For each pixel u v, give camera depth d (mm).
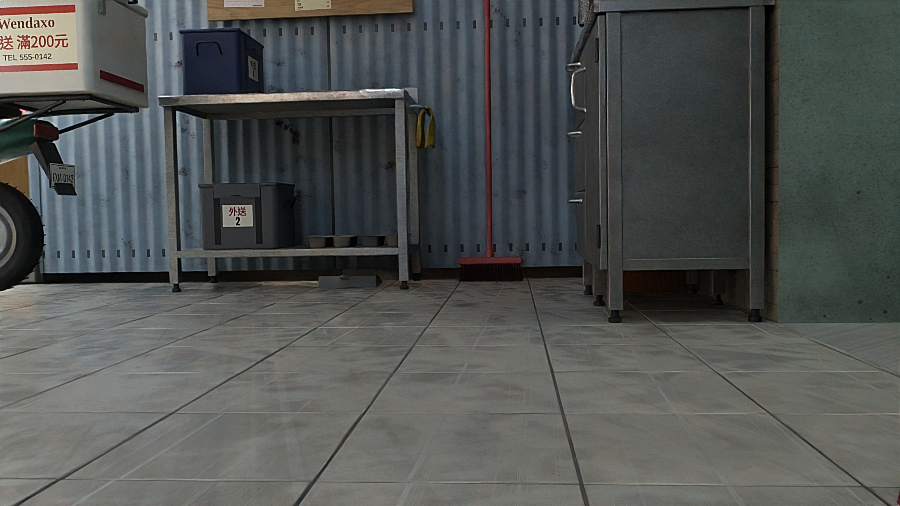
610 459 929
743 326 1961
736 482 842
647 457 934
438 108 3578
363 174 3629
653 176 2044
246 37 3224
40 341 1934
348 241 3230
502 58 3540
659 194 2045
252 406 1224
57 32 2649
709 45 2015
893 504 772
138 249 3725
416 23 3559
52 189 3755
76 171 3728
